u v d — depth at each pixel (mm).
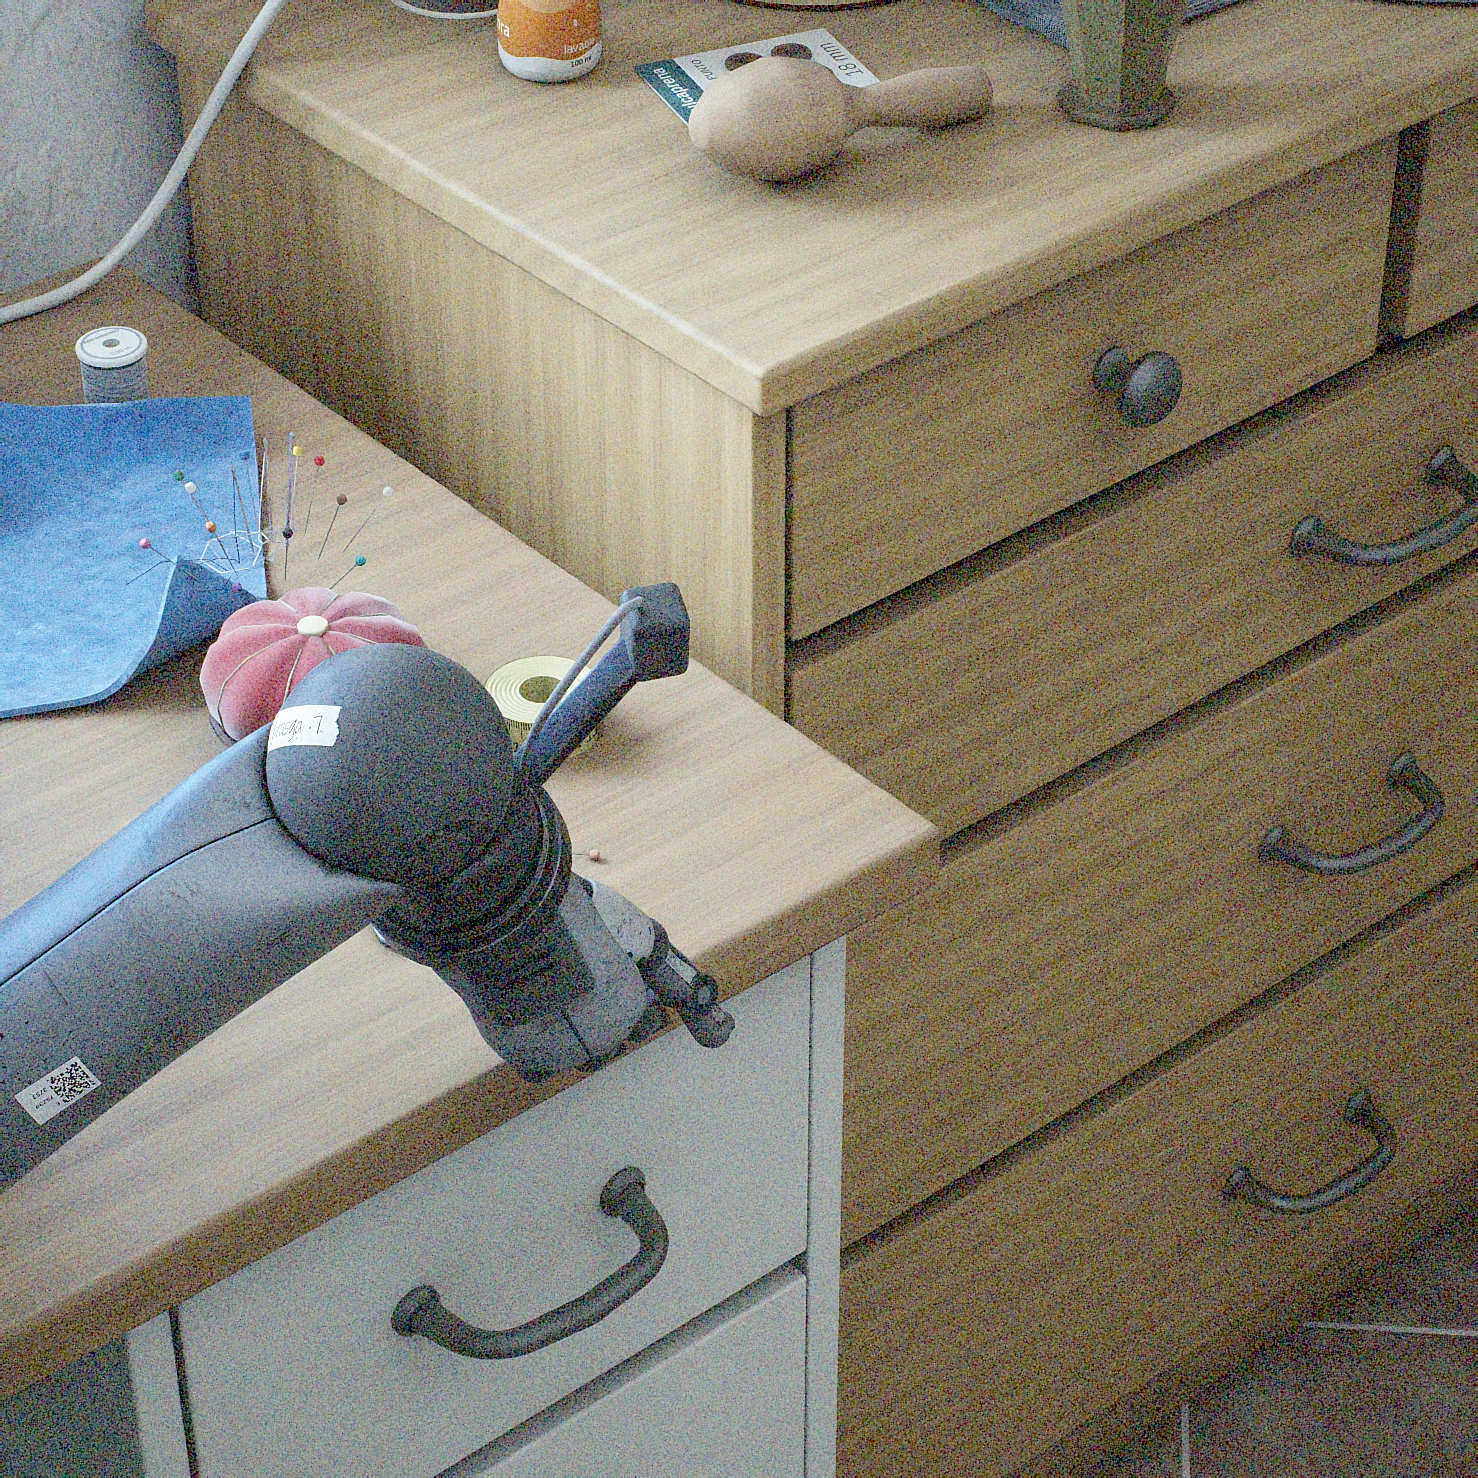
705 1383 1497
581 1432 1455
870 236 1512
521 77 1622
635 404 1527
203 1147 1240
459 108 1603
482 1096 1272
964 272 1488
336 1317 1321
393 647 1052
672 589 1106
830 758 1412
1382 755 1901
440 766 1031
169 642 1443
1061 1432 2008
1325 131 1592
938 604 1597
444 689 1040
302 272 1700
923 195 1540
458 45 1652
